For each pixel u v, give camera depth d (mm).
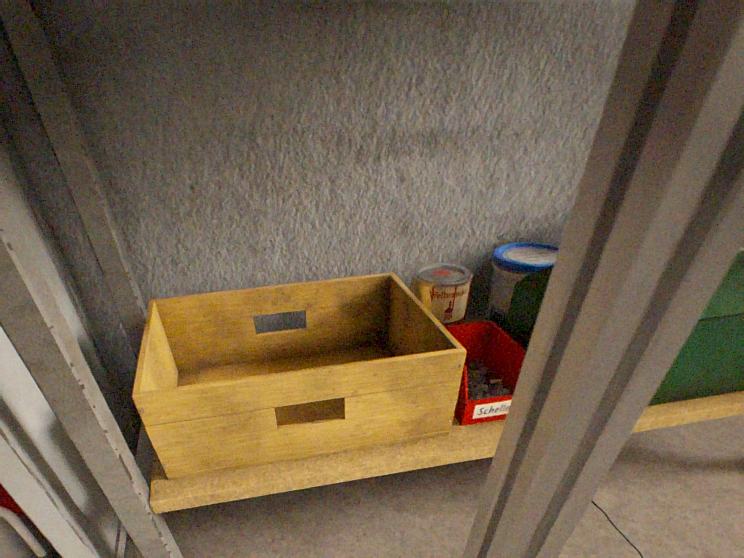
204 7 528
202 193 657
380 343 778
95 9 511
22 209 575
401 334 694
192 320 682
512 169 724
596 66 650
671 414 622
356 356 755
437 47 597
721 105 94
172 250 702
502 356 654
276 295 681
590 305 132
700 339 565
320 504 753
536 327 159
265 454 563
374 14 562
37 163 596
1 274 326
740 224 114
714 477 768
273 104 603
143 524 543
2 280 329
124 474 482
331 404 655
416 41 588
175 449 528
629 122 111
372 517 728
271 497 769
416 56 599
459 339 683
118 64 546
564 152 722
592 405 151
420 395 547
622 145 114
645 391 151
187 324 684
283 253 740
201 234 695
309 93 603
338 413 638
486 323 673
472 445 588
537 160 722
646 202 108
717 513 710
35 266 350
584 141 717
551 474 175
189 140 611
